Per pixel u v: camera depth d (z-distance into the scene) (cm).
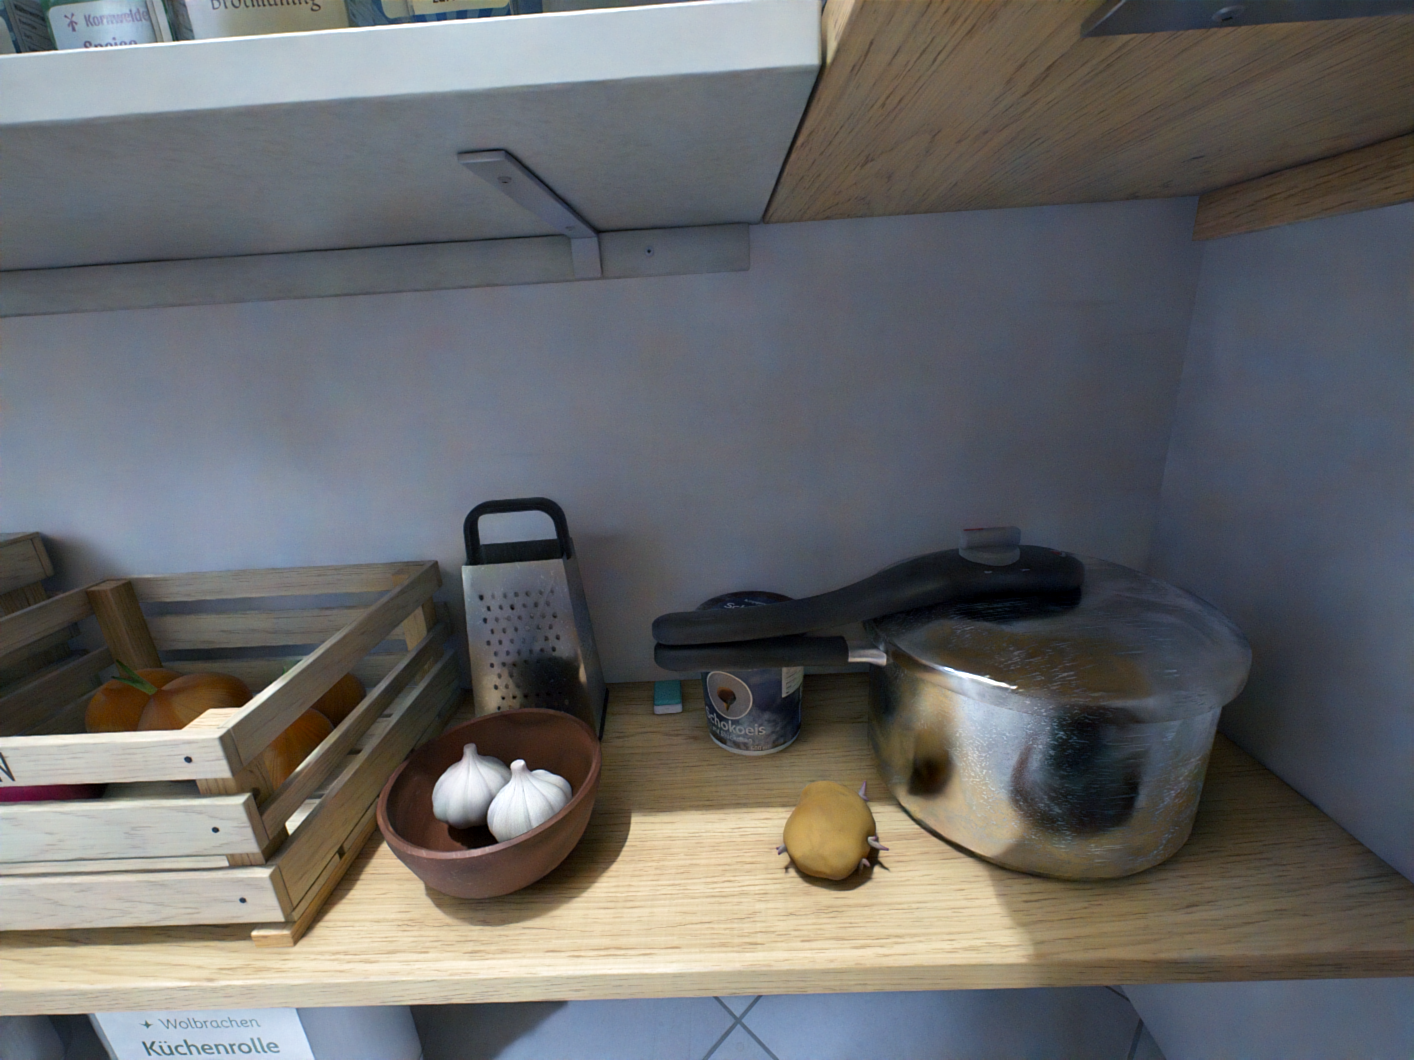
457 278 48.3
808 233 48.9
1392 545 36.2
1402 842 36.4
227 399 53.6
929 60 20.0
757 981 33.4
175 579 56.1
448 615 57.5
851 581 58.3
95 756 31.7
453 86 20.5
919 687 38.4
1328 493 39.8
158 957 35.7
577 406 53.4
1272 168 39.3
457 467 55.3
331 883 39.3
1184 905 35.2
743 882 38.3
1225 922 34.0
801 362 52.0
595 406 53.4
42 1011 34.9
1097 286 49.8
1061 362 51.7
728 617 40.9
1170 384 52.2
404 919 37.2
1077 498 55.4
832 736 51.6
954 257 49.3
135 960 35.6
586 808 37.5
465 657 61.4
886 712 42.4
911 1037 61.2
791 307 50.6
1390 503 36.2
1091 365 51.8
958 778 37.6
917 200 42.7
